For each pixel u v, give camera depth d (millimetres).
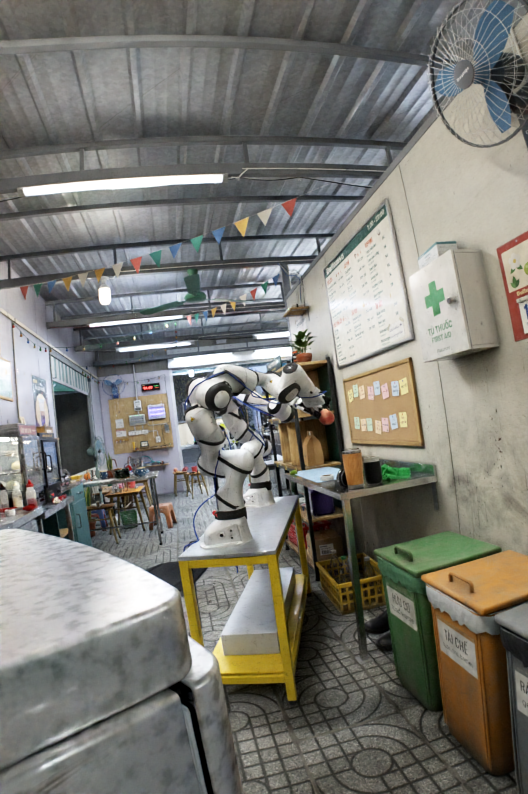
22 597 461
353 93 2229
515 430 1431
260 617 1913
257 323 8024
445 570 1339
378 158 2960
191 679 422
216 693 432
